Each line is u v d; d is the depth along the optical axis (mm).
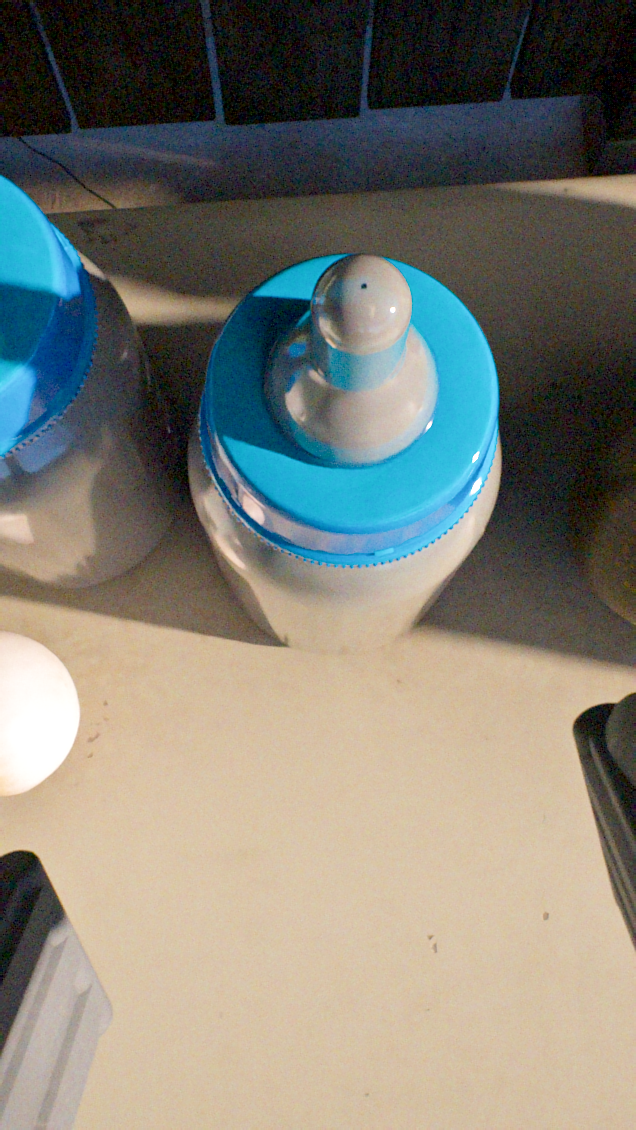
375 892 243
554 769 248
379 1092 235
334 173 1186
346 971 240
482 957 241
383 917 242
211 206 274
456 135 1198
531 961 241
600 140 1147
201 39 1001
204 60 1031
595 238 272
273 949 240
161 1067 235
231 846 244
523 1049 238
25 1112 65
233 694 250
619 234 272
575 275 270
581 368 266
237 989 238
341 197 275
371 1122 234
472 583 256
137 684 250
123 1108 234
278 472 151
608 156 1149
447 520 164
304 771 247
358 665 252
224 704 249
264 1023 237
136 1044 236
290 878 243
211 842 244
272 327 155
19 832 243
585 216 273
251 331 155
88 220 271
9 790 223
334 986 239
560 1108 236
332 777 247
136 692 249
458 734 249
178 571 254
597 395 265
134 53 1012
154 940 240
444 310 156
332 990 239
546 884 244
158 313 265
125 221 271
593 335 267
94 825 244
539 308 268
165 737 248
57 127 1114
